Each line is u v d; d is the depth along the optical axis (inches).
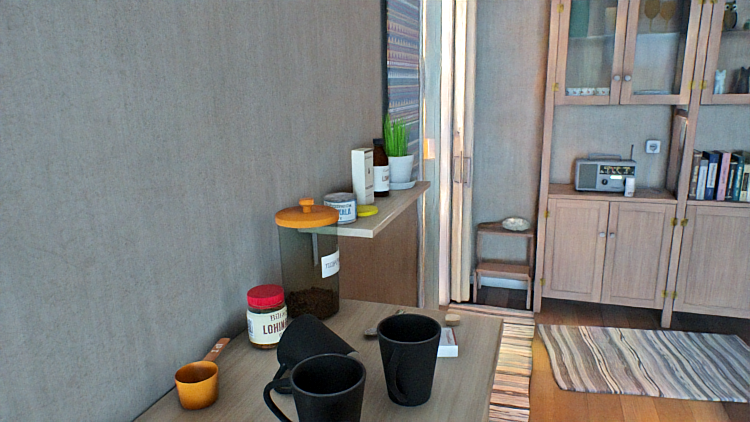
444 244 115.49
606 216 104.94
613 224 104.88
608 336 102.66
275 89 39.55
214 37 32.06
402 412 27.44
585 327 106.44
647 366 91.95
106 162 24.74
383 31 63.81
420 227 87.25
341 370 25.28
